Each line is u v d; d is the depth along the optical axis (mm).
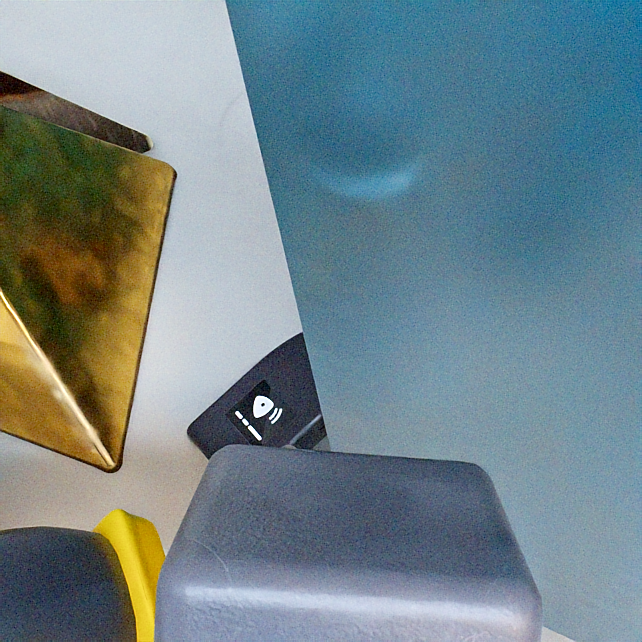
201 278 374
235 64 431
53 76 436
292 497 95
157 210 382
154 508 328
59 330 323
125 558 197
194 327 363
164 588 79
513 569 83
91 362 333
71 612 183
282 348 325
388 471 105
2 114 323
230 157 404
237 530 86
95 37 447
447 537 88
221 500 93
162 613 79
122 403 342
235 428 320
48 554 188
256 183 396
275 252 378
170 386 351
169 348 359
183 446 339
